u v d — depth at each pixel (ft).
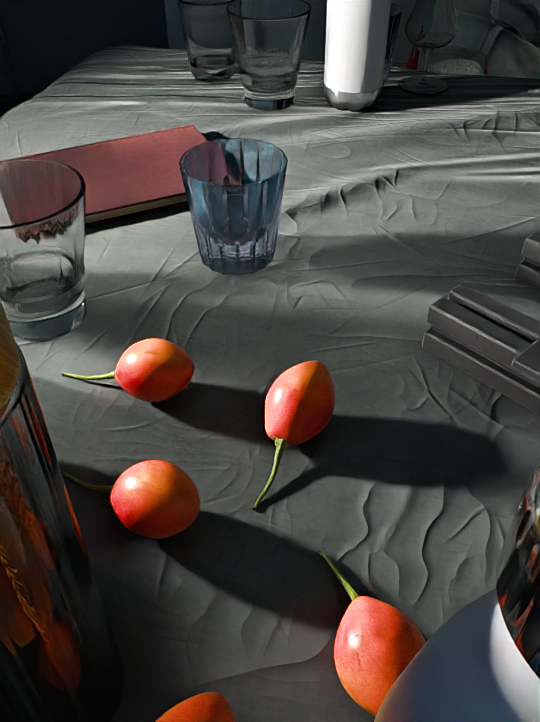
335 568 1.211
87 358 1.663
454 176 2.338
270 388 1.434
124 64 3.213
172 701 1.064
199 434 1.476
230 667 1.103
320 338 1.711
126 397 1.562
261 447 1.447
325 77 2.721
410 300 1.824
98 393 1.572
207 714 0.928
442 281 1.887
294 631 1.146
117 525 1.305
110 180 2.244
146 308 1.808
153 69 3.151
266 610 1.175
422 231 2.081
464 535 1.282
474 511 1.320
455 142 2.540
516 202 2.208
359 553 1.256
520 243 2.026
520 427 1.480
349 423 1.496
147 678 1.091
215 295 1.848
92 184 2.225
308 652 1.120
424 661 0.482
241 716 1.047
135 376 1.461
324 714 1.048
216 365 1.640
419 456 1.425
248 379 1.603
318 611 1.172
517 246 2.014
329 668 1.100
